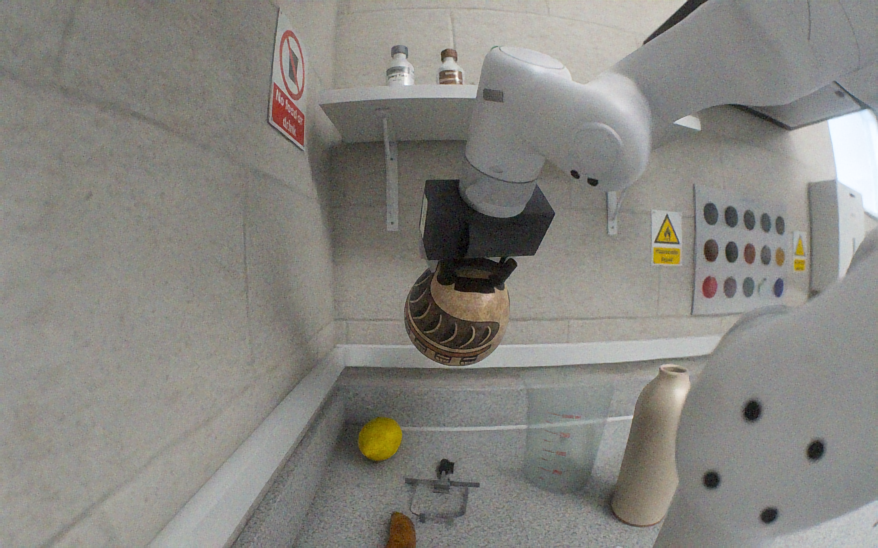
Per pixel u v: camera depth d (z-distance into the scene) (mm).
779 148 538
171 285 221
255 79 322
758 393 78
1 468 76
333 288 690
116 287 167
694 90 191
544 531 371
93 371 146
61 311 126
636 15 552
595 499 415
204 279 263
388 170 578
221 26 240
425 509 419
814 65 68
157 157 195
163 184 205
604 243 632
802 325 67
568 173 234
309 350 539
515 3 584
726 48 124
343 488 493
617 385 643
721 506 82
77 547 105
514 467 531
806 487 51
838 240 433
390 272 677
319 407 583
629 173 194
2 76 69
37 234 110
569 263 644
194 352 247
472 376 686
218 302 285
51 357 118
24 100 86
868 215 474
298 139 462
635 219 619
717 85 165
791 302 584
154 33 163
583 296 648
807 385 60
